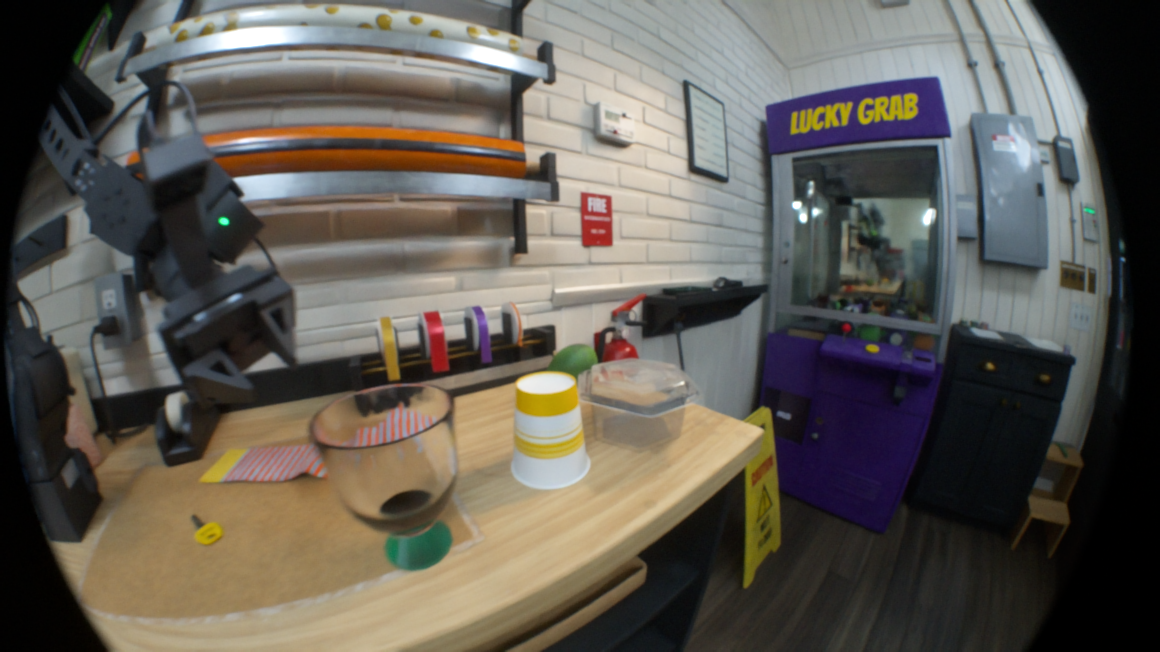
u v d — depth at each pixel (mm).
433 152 412
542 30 602
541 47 473
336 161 345
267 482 239
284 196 301
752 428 349
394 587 161
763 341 1459
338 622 126
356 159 358
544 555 198
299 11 254
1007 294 730
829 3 1058
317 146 322
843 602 691
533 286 695
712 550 401
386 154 377
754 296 1142
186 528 146
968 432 763
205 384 145
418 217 540
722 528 398
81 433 119
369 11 312
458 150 431
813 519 1117
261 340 200
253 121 343
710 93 982
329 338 478
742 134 1143
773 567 933
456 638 141
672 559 453
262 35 225
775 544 1002
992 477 626
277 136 291
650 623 531
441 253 575
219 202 173
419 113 503
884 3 779
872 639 508
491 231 624
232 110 315
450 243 582
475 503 251
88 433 134
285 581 142
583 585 196
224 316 156
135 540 98
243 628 94
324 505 226
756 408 1545
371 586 158
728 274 1168
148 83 168
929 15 620
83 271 175
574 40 651
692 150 928
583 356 447
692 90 899
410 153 394
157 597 70
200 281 156
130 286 247
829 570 842
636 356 746
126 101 162
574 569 188
